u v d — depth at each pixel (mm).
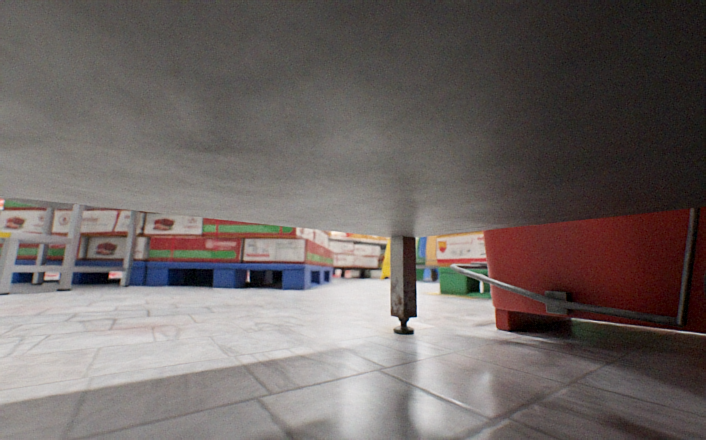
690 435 226
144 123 146
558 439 217
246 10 81
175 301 1053
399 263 591
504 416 251
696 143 157
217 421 234
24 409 248
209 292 1467
